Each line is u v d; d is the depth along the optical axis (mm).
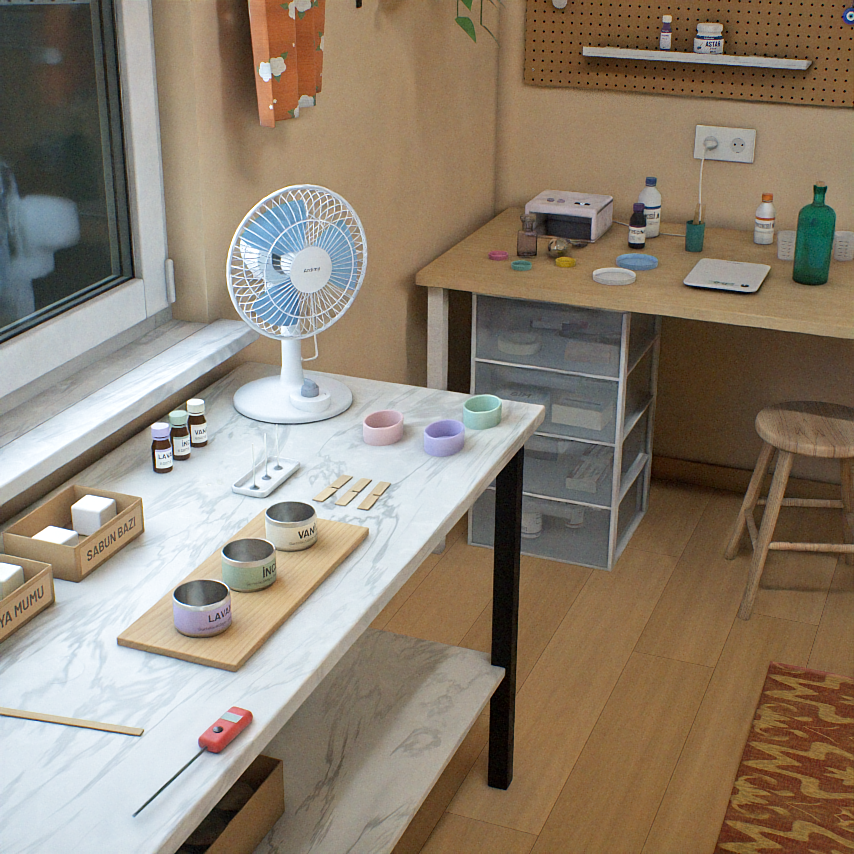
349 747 2500
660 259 3568
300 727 2554
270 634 1838
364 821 2317
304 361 3065
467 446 2401
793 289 3347
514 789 2848
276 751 2488
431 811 2784
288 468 2308
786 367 3939
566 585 3606
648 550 3781
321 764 2455
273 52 2494
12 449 2125
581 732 3027
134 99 2425
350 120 3098
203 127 2535
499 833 2725
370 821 2317
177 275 2643
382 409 2548
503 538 2634
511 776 2863
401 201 3433
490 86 3895
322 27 2746
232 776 1599
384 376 3500
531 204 3720
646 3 3705
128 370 2430
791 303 3251
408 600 3532
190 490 2237
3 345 2212
